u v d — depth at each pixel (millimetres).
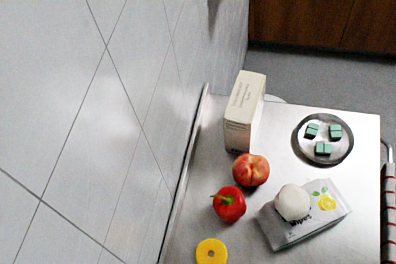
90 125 453
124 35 510
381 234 975
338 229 909
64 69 380
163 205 854
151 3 592
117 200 574
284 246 873
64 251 436
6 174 318
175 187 946
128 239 651
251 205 960
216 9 1132
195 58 952
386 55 2186
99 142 483
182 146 955
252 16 2080
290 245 873
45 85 353
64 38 372
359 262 869
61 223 419
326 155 1001
